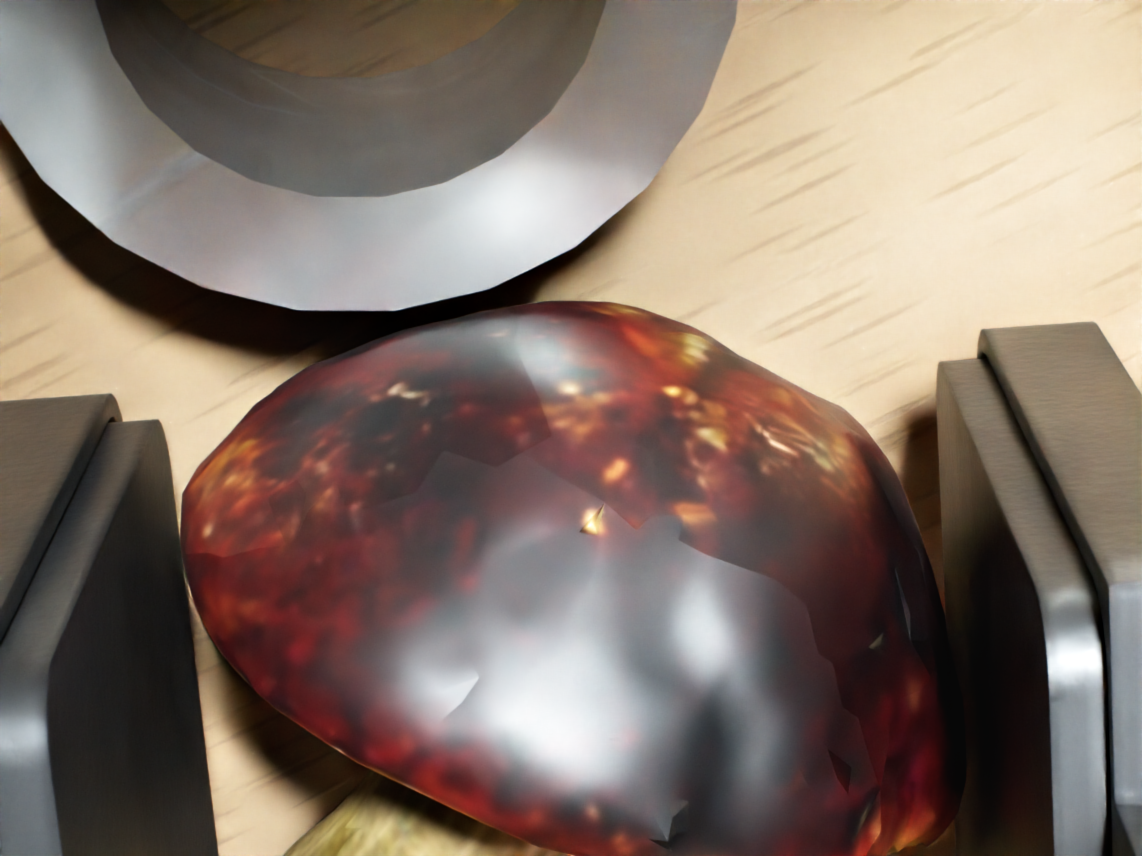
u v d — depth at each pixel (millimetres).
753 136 149
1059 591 117
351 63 145
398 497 129
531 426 130
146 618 140
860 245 153
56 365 152
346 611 127
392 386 134
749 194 151
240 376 153
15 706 116
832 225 152
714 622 127
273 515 131
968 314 156
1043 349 144
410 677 126
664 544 128
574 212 137
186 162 134
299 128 140
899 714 133
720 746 128
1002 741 133
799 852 130
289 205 136
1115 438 130
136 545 139
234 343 152
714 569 128
